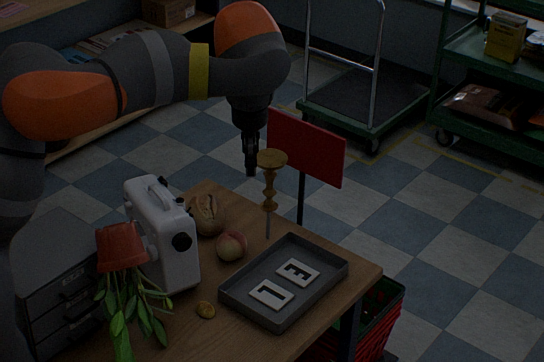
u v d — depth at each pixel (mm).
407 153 3998
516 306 3112
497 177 3848
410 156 3976
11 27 3244
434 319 3038
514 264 3320
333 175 2136
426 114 3990
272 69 1431
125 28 4116
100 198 3602
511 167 3925
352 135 4123
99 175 3751
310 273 2054
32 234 1825
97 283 1825
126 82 1321
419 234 3464
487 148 4062
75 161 3841
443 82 4290
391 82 4262
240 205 2305
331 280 2007
